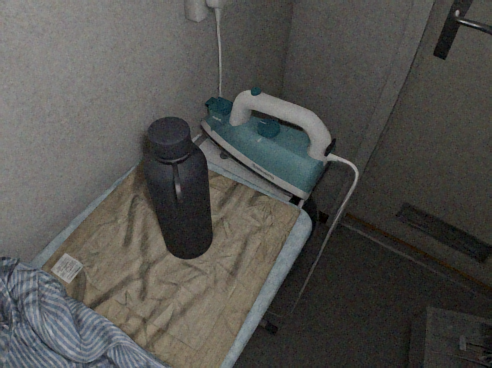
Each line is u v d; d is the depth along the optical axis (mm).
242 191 584
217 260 502
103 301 457
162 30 562
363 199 1500
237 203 568
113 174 623
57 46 403
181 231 433
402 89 1032
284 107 531
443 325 1243
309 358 1223
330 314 1328
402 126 1155
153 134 337
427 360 1067
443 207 1282
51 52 400
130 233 524
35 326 363
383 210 1478
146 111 624
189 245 465
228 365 418
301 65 1097
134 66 546
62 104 457
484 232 1233
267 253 512
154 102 632
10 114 387
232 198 574
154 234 525
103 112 533
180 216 405
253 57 901
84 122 508
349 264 1465
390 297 1378
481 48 828
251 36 839
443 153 1130
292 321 1306
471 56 859
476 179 1113
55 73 422
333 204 1479
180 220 412
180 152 344
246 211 558
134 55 534
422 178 1251
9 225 458
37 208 497
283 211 561
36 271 419
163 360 414
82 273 480
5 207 439
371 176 1385
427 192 1280
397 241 1546
